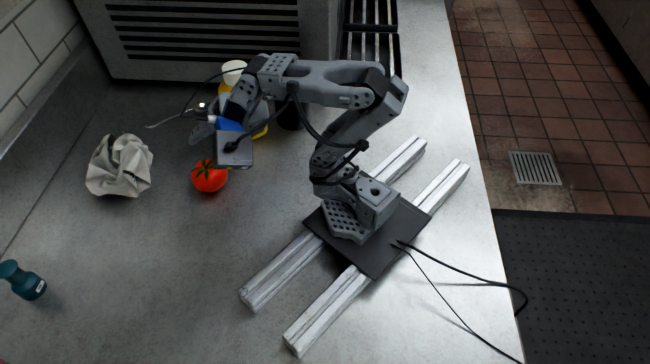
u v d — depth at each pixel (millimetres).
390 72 819
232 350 512
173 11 707
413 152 685
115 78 836
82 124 763
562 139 2003
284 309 545
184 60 785
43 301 554
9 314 543
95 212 647
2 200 594
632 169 1878
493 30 2631
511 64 2397
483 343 516
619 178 1844
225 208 651
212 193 670
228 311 544
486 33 2609
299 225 630
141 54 783
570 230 1658
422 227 584
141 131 763
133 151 651
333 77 449
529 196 1782
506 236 1642
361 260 551
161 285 568
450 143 740
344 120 494
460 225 628
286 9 691
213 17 712
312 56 760
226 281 571
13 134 617
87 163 713
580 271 1543
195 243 610
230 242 611
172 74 816
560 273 1538
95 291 563
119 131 764
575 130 2042
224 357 507
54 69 717
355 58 901
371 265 546
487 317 537
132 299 555
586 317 1431
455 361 503
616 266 1555
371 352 510
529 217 1700
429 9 1043
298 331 500
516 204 1755
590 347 1367
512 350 510
